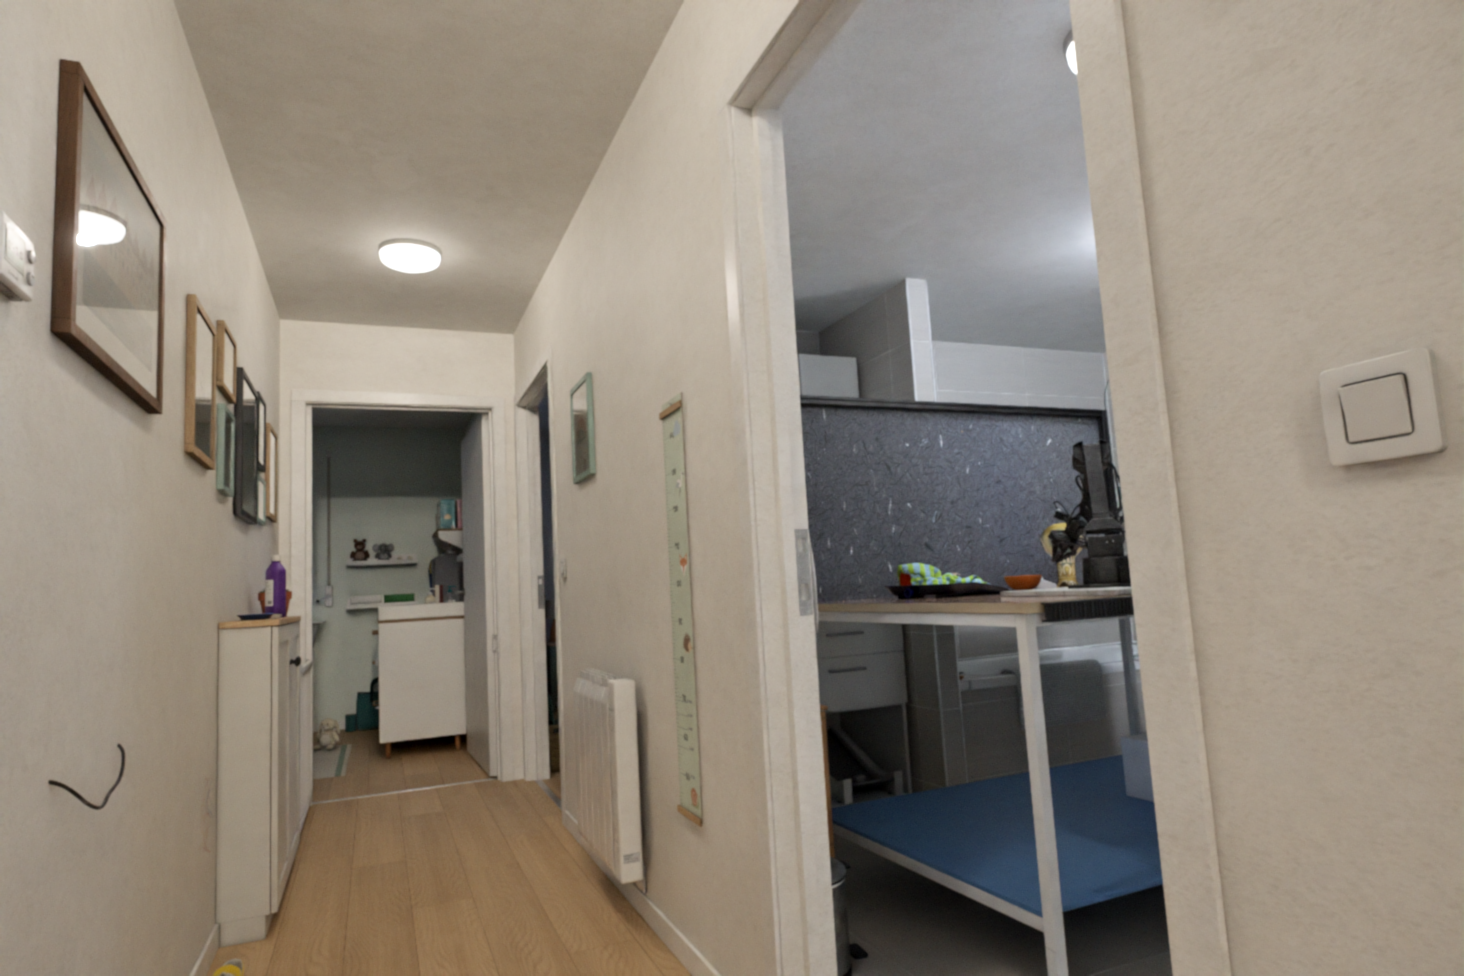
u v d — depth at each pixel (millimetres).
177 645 2062
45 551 1241
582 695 2870
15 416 1141
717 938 2017
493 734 4679
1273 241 759
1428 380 641
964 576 3212
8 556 1115
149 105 1846
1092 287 3749
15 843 1129
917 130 2344
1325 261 718
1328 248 715
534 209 3308
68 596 1332
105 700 1510
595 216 3059
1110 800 2725
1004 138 2413
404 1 2125
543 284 4000
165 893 1924
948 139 2402
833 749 3757
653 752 2471
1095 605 1949
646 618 2524
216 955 2444
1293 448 744
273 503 3927
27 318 1184
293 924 2651
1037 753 1878
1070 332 4450
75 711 1359
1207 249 819
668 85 2297
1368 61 686
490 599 4760
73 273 1287
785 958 1694
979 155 2504
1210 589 819
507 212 3321
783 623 1780
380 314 4409
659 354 2389
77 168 1308
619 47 2351
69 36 1359
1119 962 2097
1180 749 838
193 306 2199
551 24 2241
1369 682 689
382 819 3885
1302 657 738
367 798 4324
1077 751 3626
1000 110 2265
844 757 3705
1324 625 721
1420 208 652
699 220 2088
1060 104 2252
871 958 2194
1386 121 674
